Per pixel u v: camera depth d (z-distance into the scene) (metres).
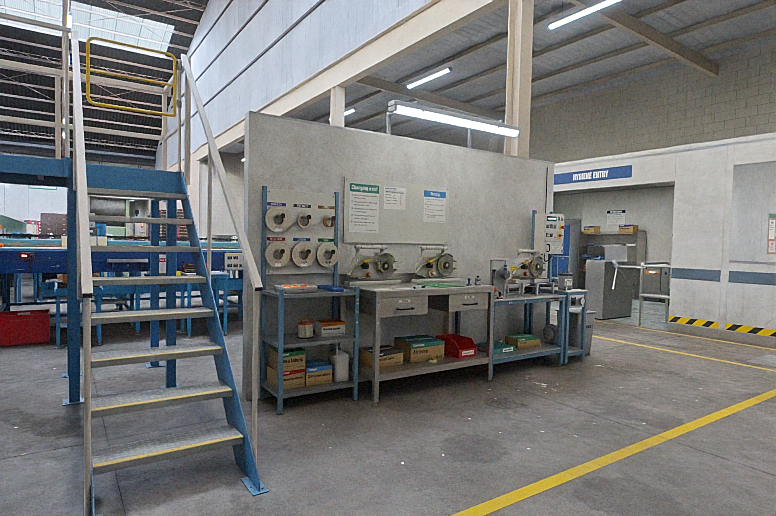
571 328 5.518
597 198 12.957
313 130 4.002
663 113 11.539
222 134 20.178
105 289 6.046
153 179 3.847
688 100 11.080
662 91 11.556
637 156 7.761
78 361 3.665
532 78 12.194
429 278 4.546
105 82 4.490
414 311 3.918
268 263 3.760
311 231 3.987
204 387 2.810
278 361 3.496
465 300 4.223
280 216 3.710
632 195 12.166
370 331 4.401
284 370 3.622
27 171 3.405
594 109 13.024
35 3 21.440
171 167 29.504
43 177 4.120
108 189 3.457
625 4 8.520
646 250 11.883
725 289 6.749
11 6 21.453
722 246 6.776
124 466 2.299
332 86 11.817
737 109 10.281
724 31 9.380
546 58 10.979
